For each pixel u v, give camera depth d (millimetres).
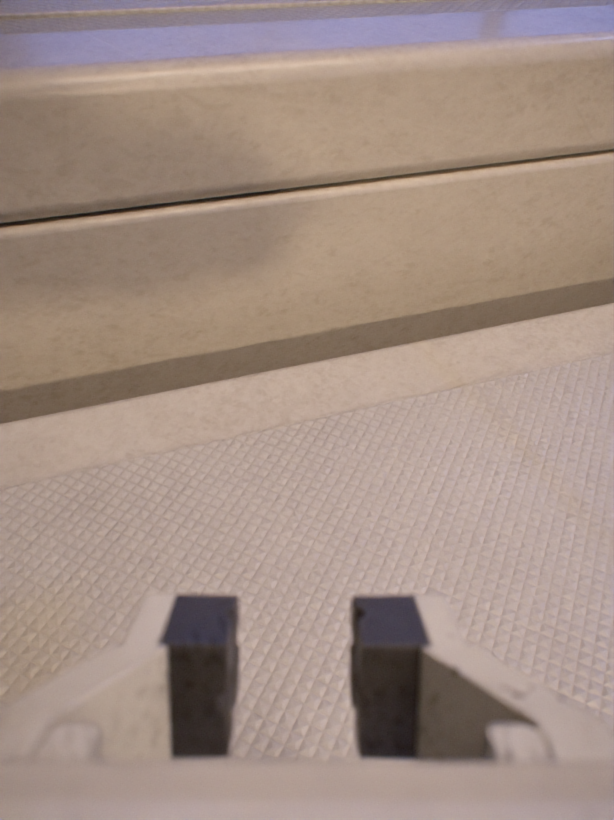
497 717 77
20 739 69
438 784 54
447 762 57
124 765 56
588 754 67
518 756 67
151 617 95
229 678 92
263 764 56
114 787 53
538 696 77
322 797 52
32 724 71
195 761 57
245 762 57
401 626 94
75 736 69
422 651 88
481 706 79
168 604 99
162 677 88
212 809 50
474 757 81
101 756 70
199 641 90
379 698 91
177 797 52
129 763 56
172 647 89
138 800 51
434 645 89
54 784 53
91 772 55
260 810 50
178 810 50
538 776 55
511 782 54
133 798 51
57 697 76
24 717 72
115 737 81
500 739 69
